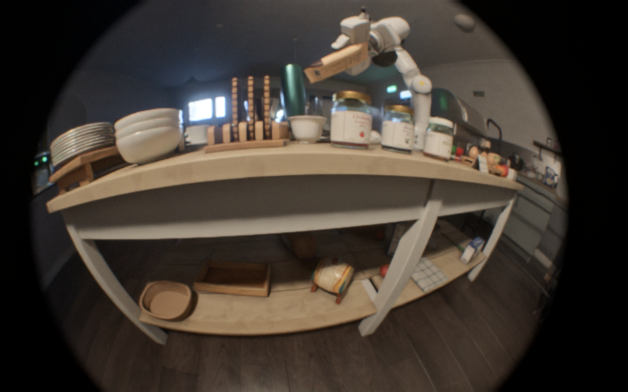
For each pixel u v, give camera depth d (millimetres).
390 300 491
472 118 530
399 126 274
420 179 303
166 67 1947
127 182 171
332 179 275
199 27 1113
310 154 206
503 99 807
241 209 273
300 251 771
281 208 284
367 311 529
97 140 192
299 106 445
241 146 254
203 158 187
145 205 236
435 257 760
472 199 372
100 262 287
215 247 867
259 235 988
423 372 382
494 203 427
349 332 656
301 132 338
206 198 254
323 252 853
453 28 559
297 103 439
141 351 401
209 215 268
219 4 754
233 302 566
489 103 1102
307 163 210
